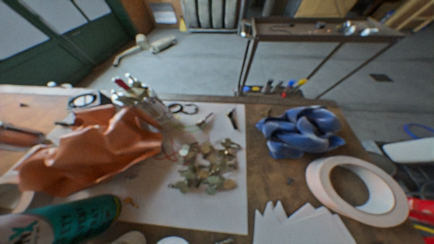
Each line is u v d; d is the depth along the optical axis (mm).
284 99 278
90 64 1785
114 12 2061
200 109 265
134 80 140
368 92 1447
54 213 103
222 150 198
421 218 334
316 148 169
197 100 281
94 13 1782
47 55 1367
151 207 163
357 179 179
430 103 1326
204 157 196
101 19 1870
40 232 88
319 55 1988
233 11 2094
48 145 216
